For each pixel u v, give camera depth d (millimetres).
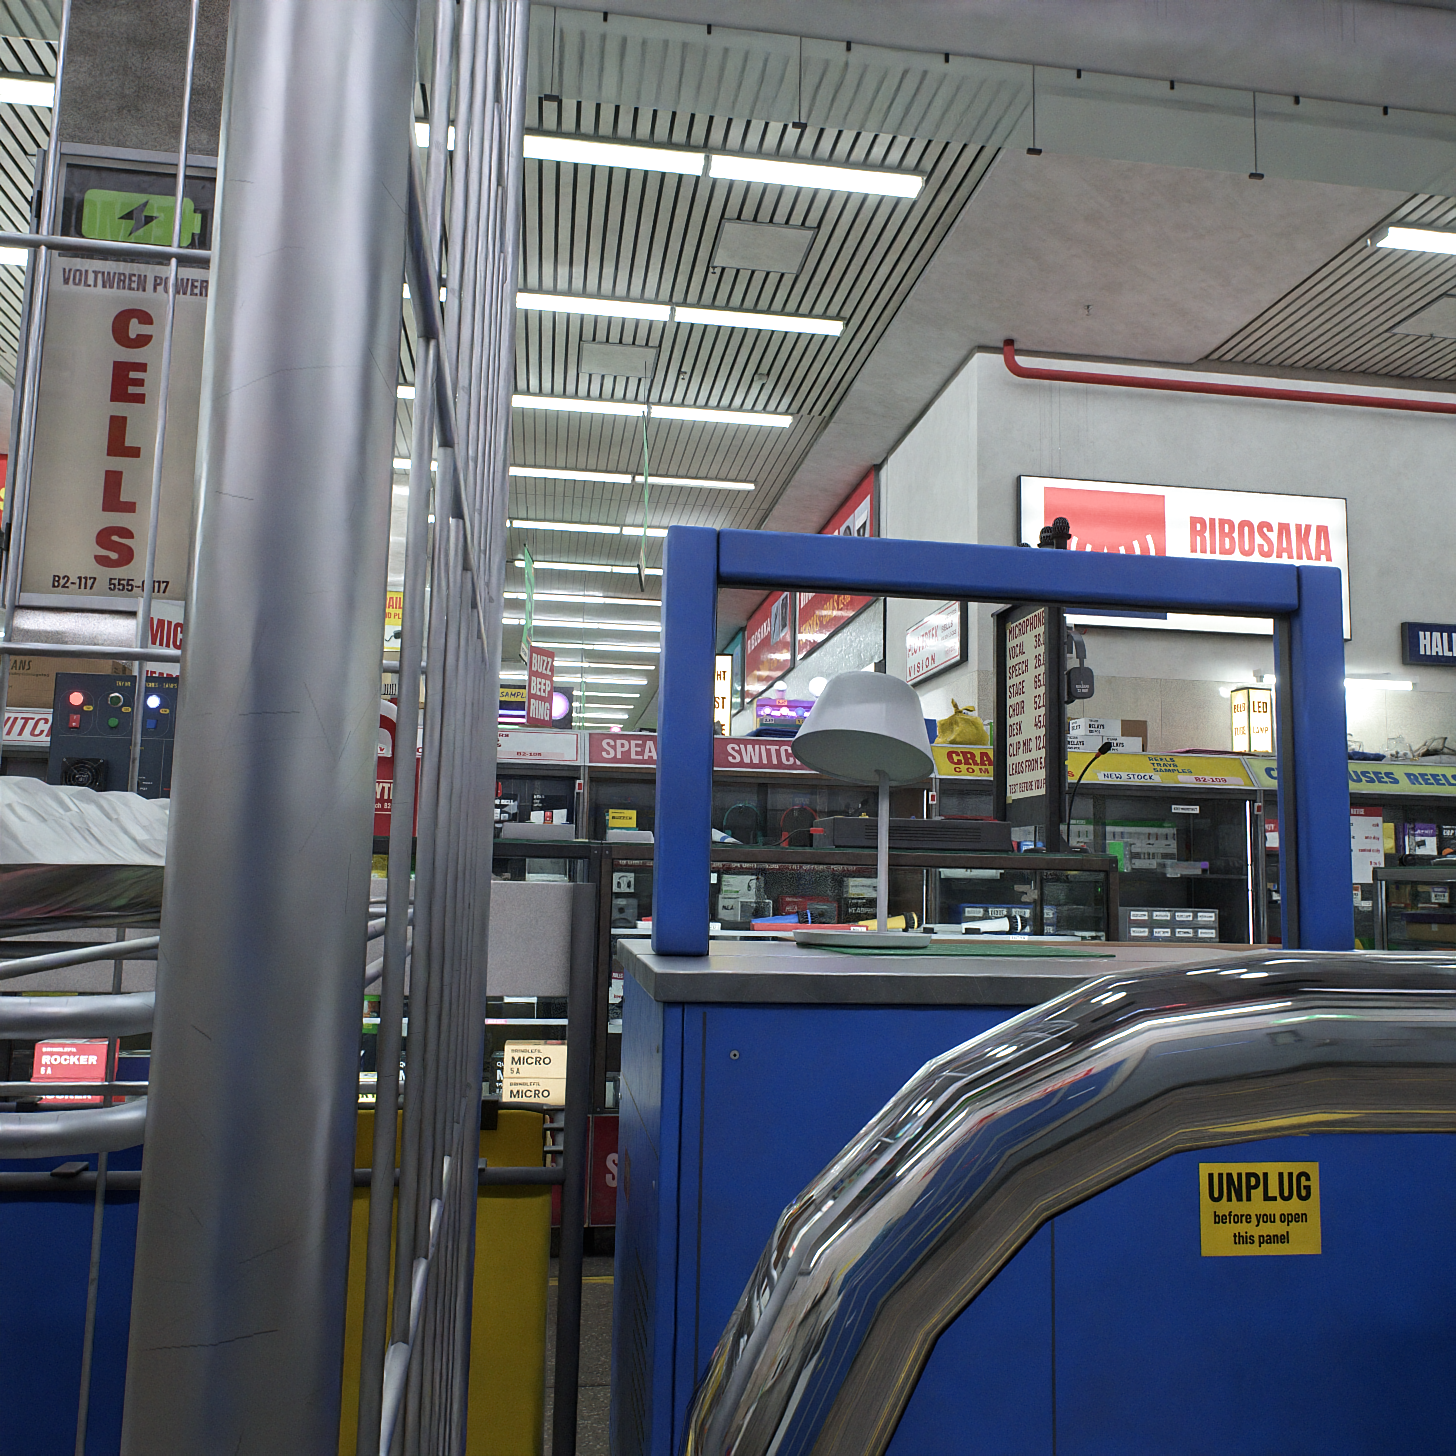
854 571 1500
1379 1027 161
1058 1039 160
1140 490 9319
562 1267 1281
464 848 683
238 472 151
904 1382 152
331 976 149
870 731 1646
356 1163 1627
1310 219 7469
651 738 4651
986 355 9326
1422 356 9450
